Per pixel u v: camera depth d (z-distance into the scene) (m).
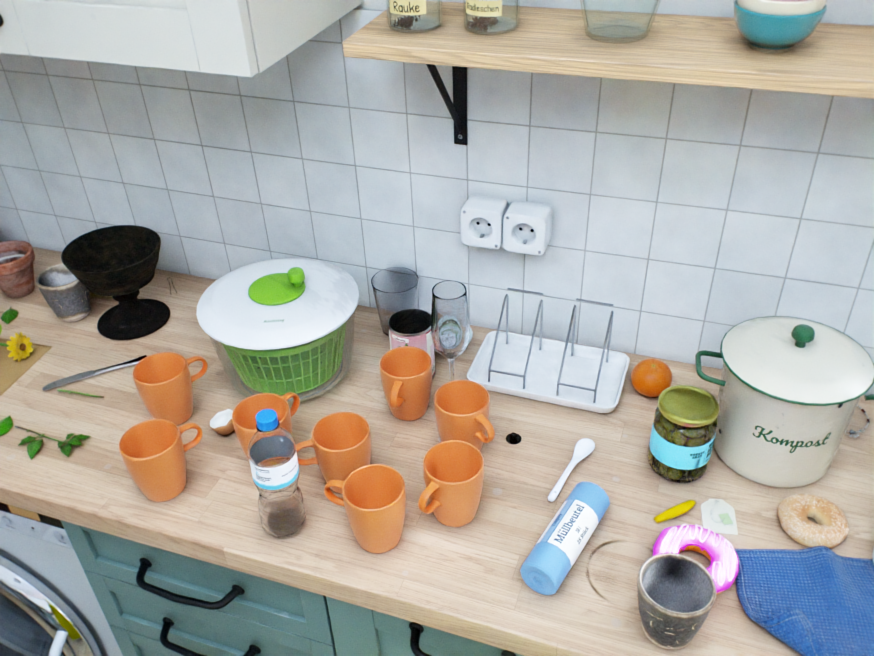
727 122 1.144
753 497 1.158
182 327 1.539
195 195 1.555
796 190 1.167
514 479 1.200
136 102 1.474
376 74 1.282
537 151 1.264
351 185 1.419
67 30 1.035
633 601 1.031
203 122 1.449
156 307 1.578
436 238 1.422
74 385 1.415
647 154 1.209
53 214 1.719
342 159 1.394
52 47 1.059
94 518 1.189
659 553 1.048
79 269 1.486
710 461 1.215
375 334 1.498
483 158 1.302
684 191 1.223
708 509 1.140
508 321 1.475
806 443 1.104
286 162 1.438
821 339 1.126
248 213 1.536
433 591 1.053
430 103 1.279
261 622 1.245
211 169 1.505
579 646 0.985
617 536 1.112
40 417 1.352
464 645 1.091
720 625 1.001
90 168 1.607
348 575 1.078
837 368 1.080
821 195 1.159
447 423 1.184
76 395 1.393
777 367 1.086
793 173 1.155
